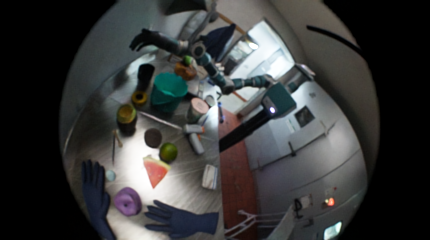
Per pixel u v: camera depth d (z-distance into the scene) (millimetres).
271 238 354
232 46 1493
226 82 552
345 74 442
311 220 540
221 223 309
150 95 420
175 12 291
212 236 245
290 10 473
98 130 177
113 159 190
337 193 447
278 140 1759
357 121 486
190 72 581
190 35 895
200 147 445
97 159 139
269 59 2755
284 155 1543
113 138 220
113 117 249
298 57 1471
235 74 3302
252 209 1470
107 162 170
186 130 439
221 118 2284
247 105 2714
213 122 659
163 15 279
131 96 331
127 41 203
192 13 589
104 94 211
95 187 79
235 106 3397
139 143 299
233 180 1634
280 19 864
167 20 371
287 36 1142
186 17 576
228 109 2932
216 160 506
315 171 994
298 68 422
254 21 1035
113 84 256
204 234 238
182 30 773
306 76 388
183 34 816
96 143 156
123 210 91
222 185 1441
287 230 481
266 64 2818
